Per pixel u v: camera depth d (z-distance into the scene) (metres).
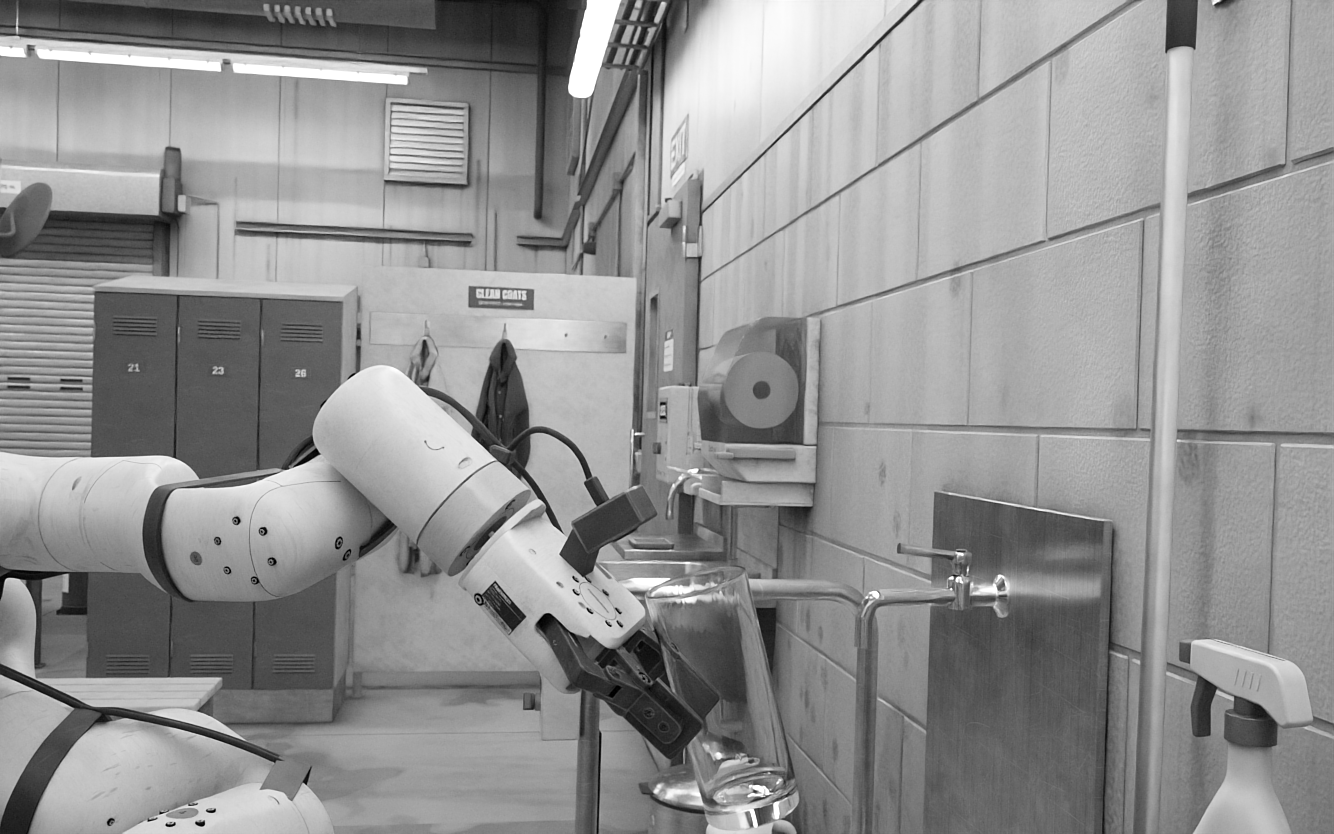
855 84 2.259
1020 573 1.470
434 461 0.723
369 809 3.790
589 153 9.011
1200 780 1.111
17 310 10.848
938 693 1.727
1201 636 1.116
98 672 4.632
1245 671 0.786
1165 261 1.083
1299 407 0.988
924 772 1.811
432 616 5.292
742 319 3.243
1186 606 1.141
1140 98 1.247
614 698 0.687
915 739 1.853
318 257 11.305
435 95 11.445
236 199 11.181
